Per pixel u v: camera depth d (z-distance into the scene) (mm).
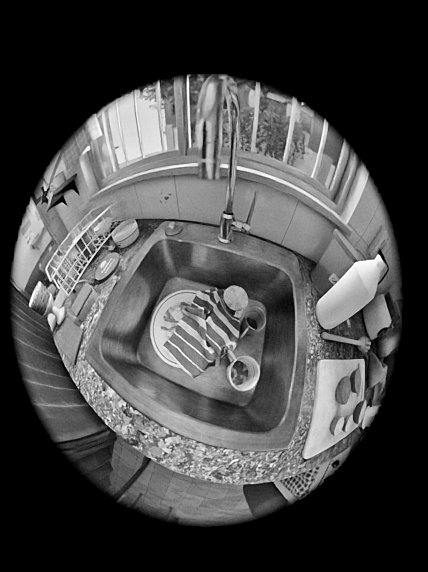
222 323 395
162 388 250
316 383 168
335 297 172
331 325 195
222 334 369
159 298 465
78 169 177
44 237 697
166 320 419
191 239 359
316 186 194
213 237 362
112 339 261
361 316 226
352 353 176
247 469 104
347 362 161
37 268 691
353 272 117
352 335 202
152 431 145
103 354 211
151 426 150
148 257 355
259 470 97
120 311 283
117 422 141
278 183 200
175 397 230
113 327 263
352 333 205
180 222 408
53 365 160
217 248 344
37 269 695
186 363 339
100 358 198
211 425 157
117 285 285
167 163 284
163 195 347
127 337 323
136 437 133
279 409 177
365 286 87
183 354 356
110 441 141
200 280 480
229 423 174
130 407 162
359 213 102
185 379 339
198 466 114
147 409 163
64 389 136
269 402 224
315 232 258
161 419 157
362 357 156
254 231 367
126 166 287
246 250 337
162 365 356
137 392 177
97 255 365
